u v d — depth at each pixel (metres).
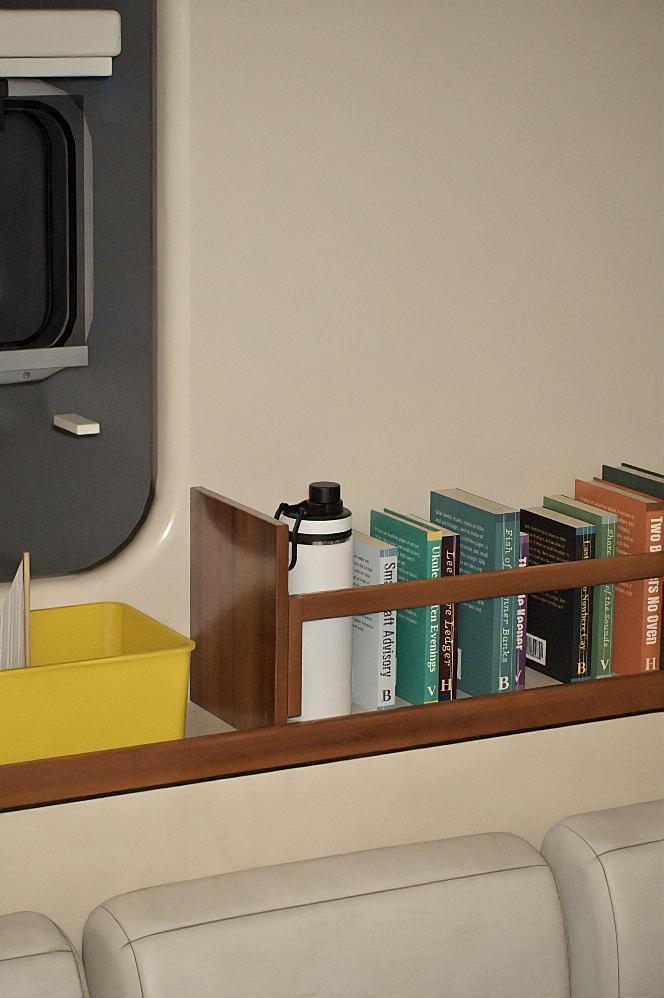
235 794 2.492
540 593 2.808
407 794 2.588
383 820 2.580
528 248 2.793
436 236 2.735
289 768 2.516
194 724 2.619
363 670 2.678
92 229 2.544
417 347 2.751
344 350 2.709
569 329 2.839
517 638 2.732
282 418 2.689
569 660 2.770
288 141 2.631
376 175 2.687
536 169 2.779
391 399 2.748
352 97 2.656
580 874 2.583
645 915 2.568
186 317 2.615
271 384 2.675
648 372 2.900
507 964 2.493
